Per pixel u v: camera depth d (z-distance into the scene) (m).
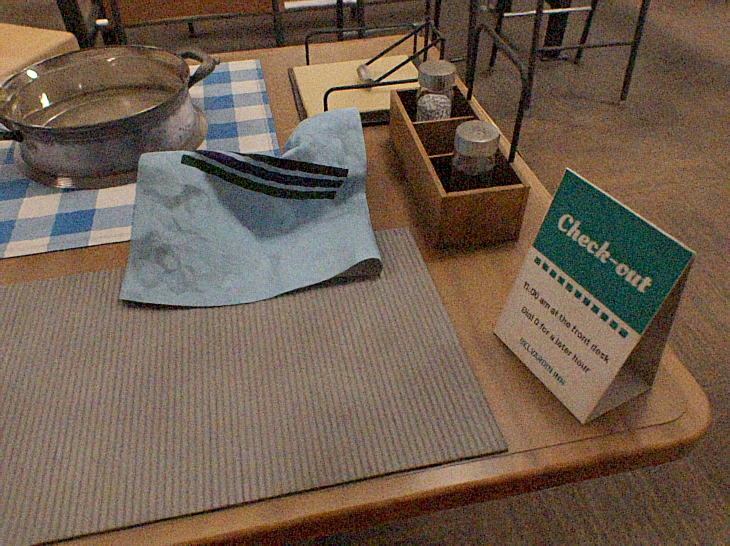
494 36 0.546
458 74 2.537
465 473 0.388
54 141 0.613
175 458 0.397
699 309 1.500
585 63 2.585
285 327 0.481
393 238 0.562
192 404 0.429
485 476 0.387
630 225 0.352
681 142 2.089
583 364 0.401
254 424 0.415
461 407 0.421
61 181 0.638
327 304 0.499
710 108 2.264
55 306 0.506
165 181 0.504
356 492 0.380
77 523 0.366
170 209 0.501
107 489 0.382
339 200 0.608
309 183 0.558
